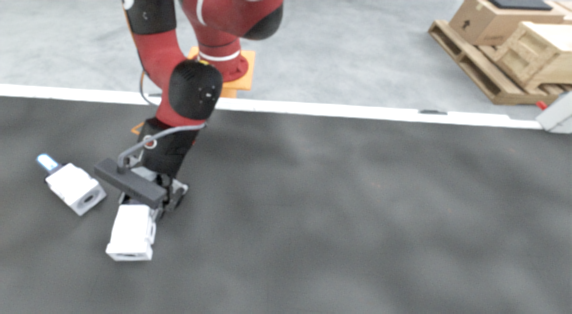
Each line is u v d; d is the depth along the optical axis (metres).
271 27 0.702
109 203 0.634
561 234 0.607
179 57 0.552
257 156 0.733
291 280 0.534
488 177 0.704
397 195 0.664
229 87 1.002
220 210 0.628
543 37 2.013
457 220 0.624
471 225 0.617
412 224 0.616
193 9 0.761
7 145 0.740
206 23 0.778
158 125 0.485
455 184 0.688
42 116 0.815
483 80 2.456
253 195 0.655
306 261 0.558
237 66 1.043
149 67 0.572
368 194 0.664
